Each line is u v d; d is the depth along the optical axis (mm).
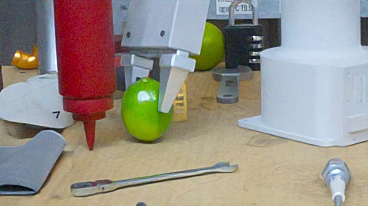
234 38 1266
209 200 707
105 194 732
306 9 877
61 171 803
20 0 1662
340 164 716
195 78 1229
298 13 882
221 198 710
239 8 1437
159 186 748
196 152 850
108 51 835
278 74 885
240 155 834
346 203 685
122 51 1242
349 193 708
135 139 908
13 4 1621
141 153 854
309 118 860
